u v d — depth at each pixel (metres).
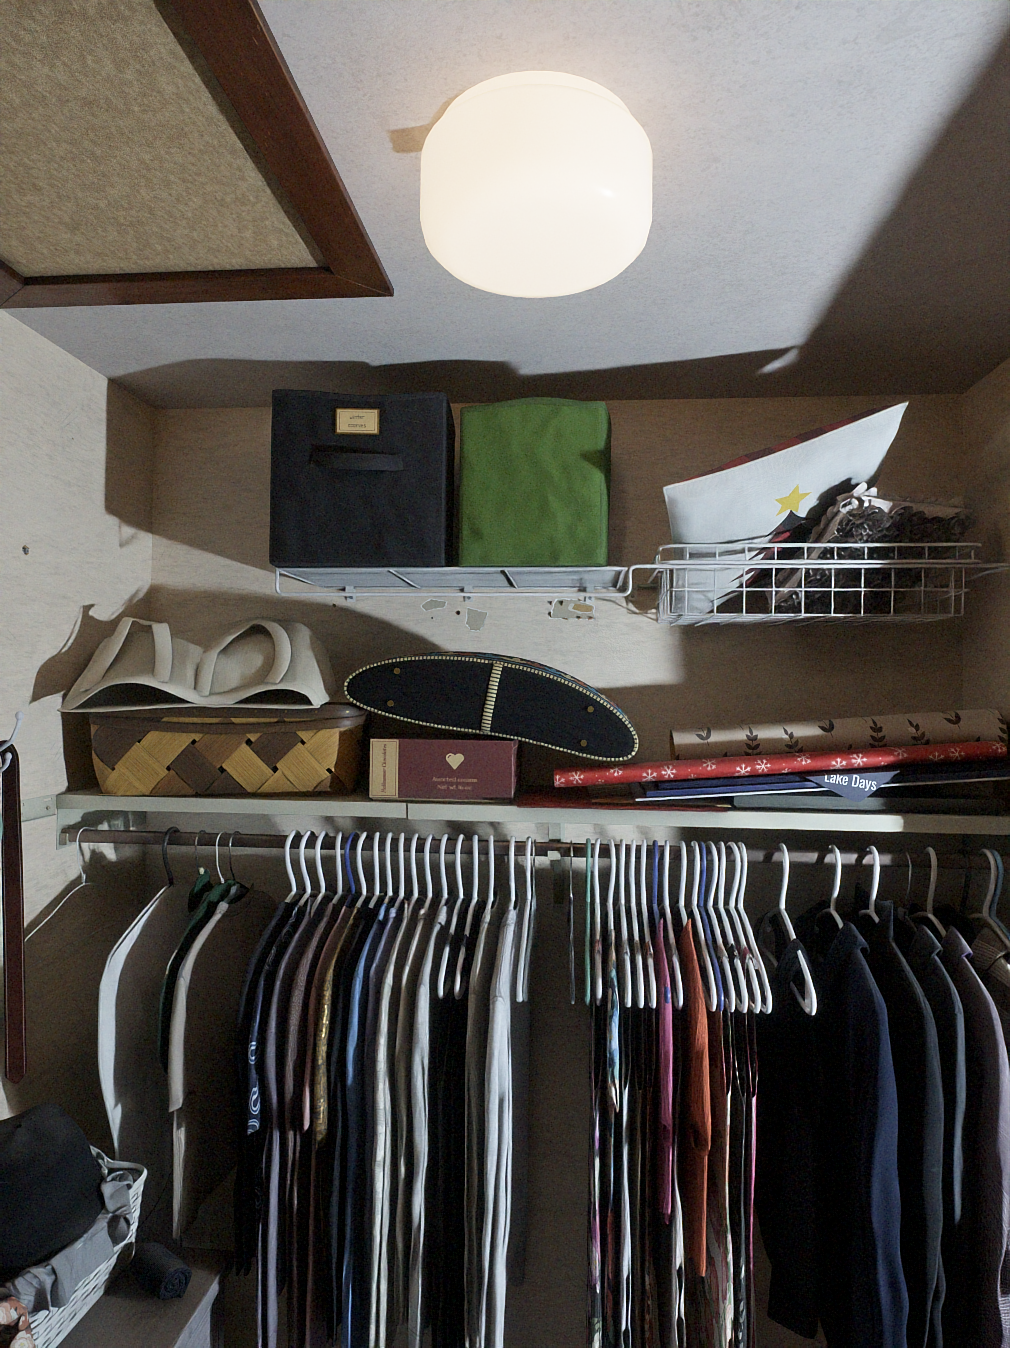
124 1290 1.253
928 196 1.045
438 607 1.821
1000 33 0.786
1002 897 1.547
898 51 0.810
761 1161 1.422
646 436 1.788
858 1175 1.225
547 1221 1.773
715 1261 1.367
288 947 1.352
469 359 1.581
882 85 0.855
